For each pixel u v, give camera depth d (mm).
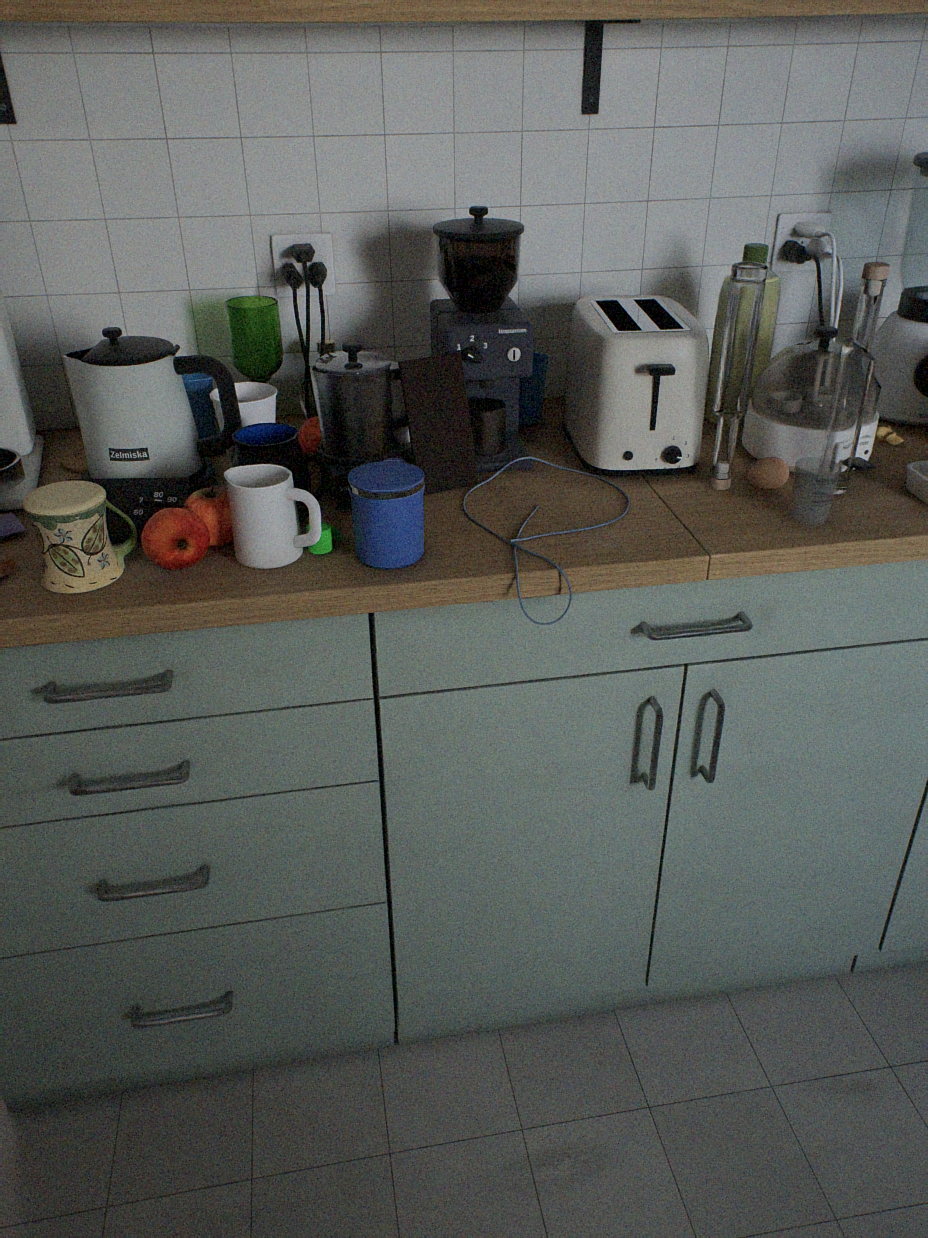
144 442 1244
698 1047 1624
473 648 1203
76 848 1249
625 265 1571
